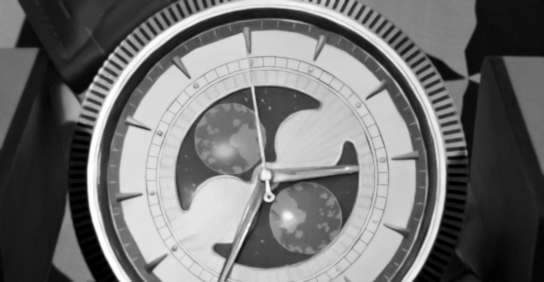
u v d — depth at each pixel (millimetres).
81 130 137
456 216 134
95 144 136
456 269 397
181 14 138
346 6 137
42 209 142
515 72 144
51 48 145
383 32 136
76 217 136
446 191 134
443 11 444
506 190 135
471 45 438
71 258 397
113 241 135
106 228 135
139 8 143
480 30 441
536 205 120
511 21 443
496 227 140
